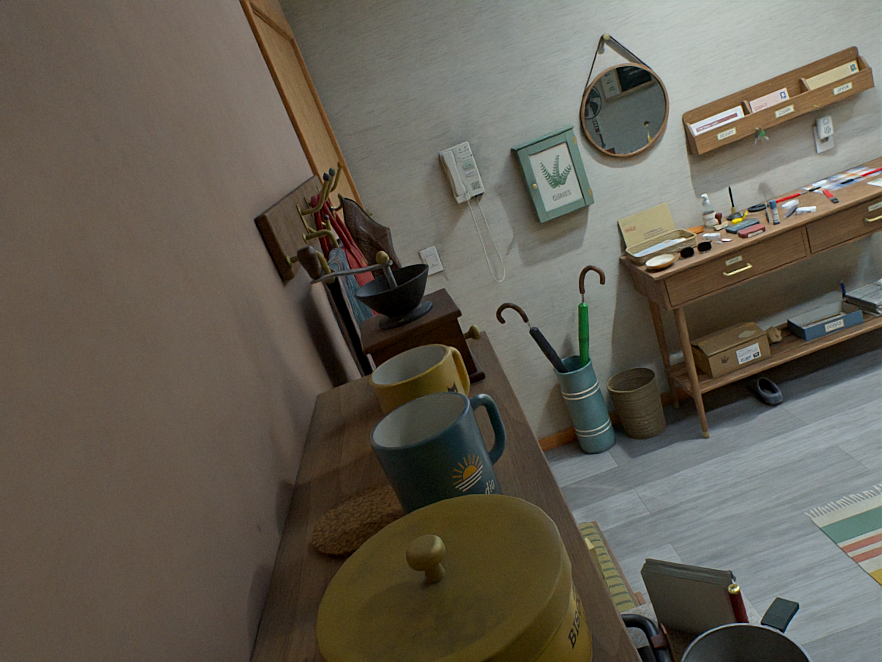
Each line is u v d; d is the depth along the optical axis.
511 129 2.846
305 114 2.090
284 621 0.495
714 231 2.888
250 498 0.578
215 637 0.440
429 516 0.430
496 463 0.589
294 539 0.597
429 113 2.803
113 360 0.445
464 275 3.026
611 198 2.965
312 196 1.328
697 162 2.943
